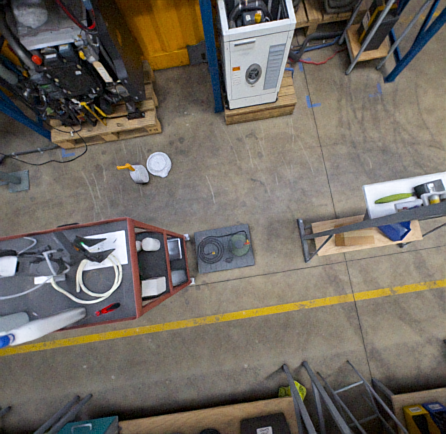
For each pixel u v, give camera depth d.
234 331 1.523
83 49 1.076
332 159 1.642
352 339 1.489
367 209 0.791
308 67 1.737
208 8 0.995
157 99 1.735
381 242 1.347
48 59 1.076
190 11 1.400
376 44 1.537
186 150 1.693
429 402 1.249
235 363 1.498
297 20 1.628
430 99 1.668
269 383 1.475
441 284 1.509
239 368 1.494
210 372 1.497
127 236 0.729
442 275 1.516
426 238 1.549
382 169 1.619
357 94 1.695
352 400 1.444
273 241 1.586
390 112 1.668
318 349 1.489
